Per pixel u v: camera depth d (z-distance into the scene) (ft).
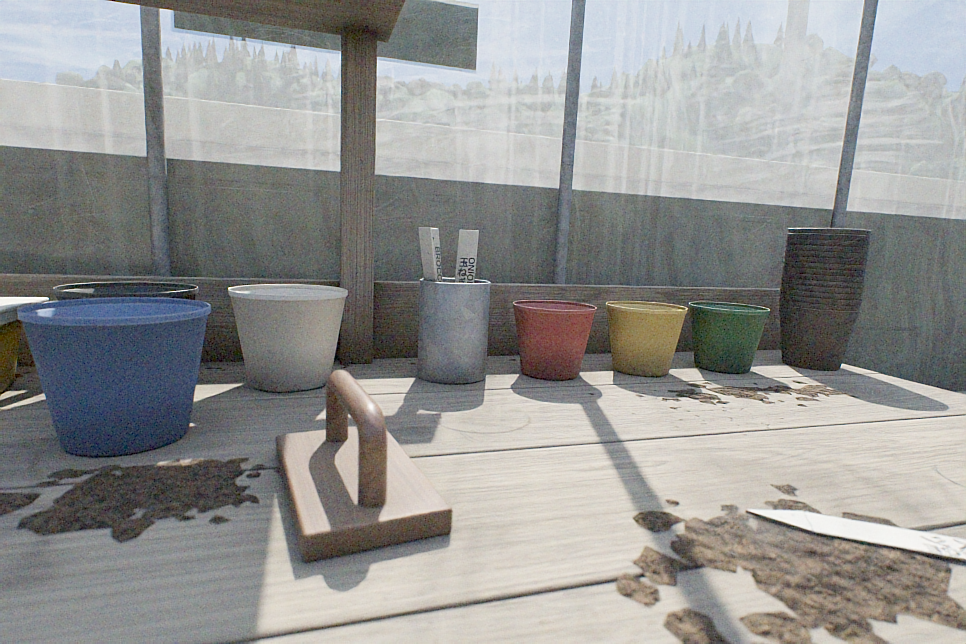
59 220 2.193
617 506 1.000
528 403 1.614
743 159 3.060
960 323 3.841
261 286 1.790
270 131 2.334
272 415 1.411
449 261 2.690
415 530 0.850
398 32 2.231
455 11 2.284
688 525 0.939
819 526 0.936
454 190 2.645
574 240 2.872
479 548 0.844
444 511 0.868
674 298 2.490
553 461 1.193
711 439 1.376
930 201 3.528
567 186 2.456
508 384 1.818
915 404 1.792
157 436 1.154
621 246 2.959
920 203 3.520
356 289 1.967
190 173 2.304
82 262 2.237
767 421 1.543
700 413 1.590
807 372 2.206
